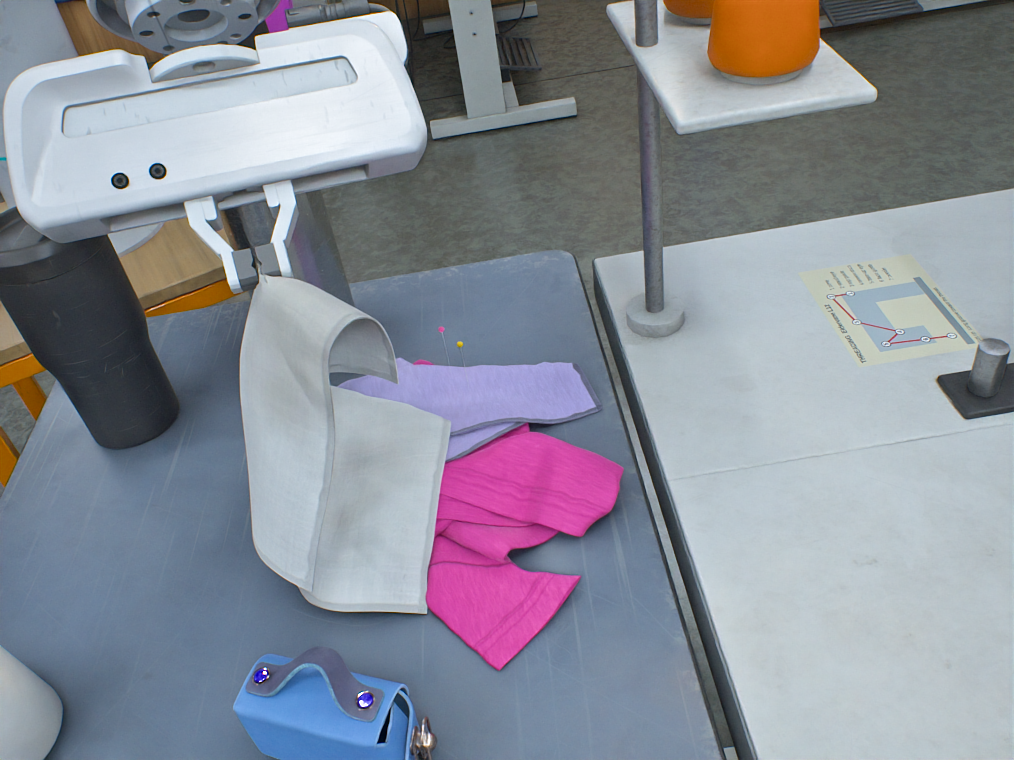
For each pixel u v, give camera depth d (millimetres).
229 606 542
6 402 2011
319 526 472
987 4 3047
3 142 846
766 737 417
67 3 3559
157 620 541
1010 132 2357
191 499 618
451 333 728
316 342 429
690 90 479
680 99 472
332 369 483
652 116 562
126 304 617
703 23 551
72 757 478
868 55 2851
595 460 565
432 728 464
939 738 406
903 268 681
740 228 2169
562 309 733
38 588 573
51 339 594
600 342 696
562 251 801
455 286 780
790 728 419
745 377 610
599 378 660
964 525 494
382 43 454
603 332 1924
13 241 583
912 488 518
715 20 468
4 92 817
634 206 2315
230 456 647
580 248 2194
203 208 439
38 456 676
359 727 417
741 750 436
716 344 641
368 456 586
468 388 654
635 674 472
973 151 2306
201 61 425
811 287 678
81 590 567
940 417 558
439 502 546
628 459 593
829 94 453
